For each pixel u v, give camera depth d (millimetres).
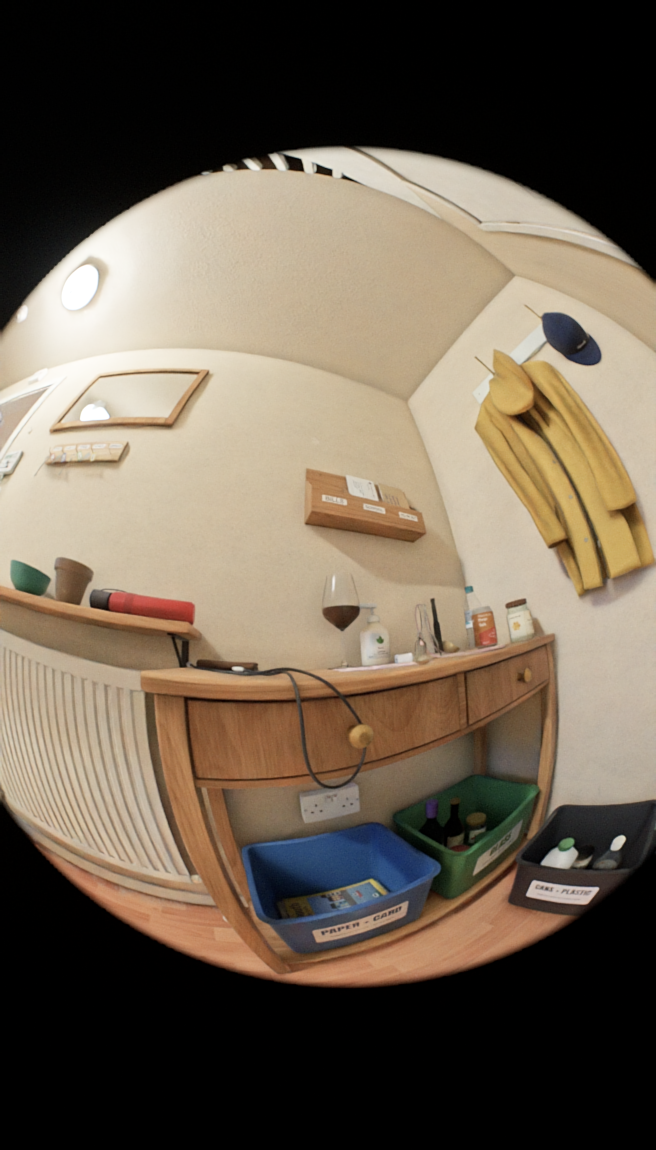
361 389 1188
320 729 246
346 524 732
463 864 213
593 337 262
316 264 514
